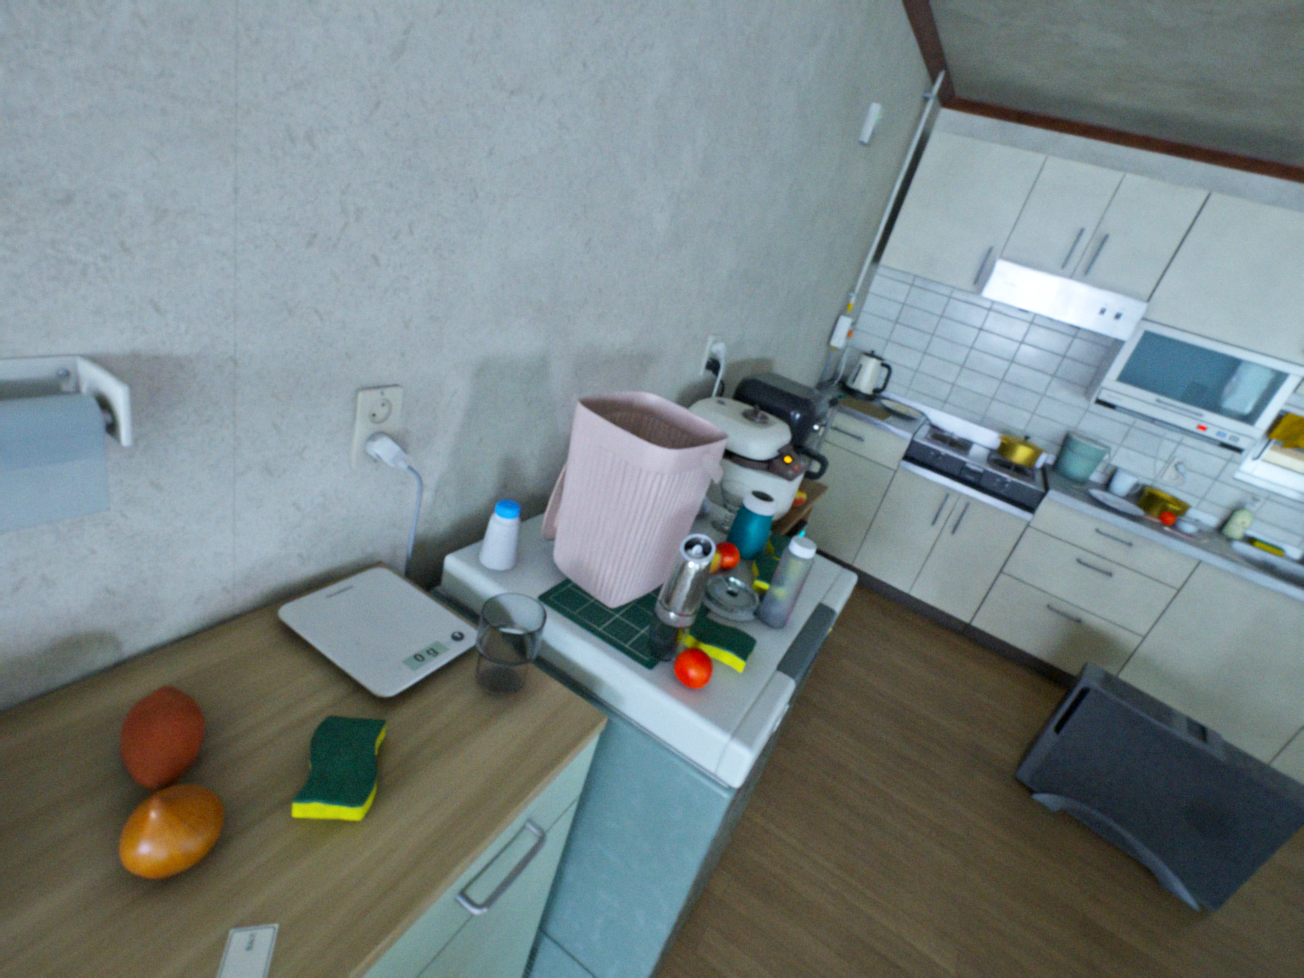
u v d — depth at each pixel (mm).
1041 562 2792
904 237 2959
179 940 511
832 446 3118
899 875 1766
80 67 497
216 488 739
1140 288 2589
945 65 2568
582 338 1256
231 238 640
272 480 798
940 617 3119
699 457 936
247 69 591
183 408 670
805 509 1862
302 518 862
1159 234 2522
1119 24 1809
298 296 725
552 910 1113
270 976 507
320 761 654
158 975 489
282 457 796
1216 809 1896
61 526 620
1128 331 2561
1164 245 2522
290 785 649
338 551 943
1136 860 2068
